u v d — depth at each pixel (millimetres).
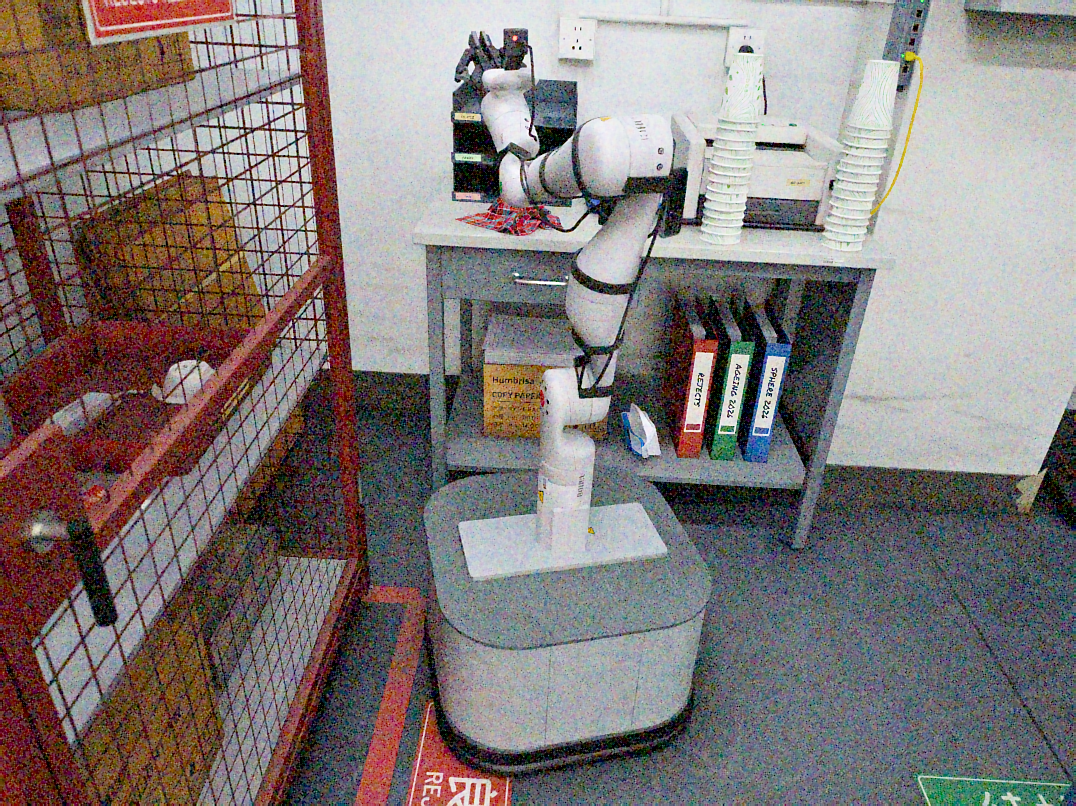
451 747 1341
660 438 1980
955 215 1691
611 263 1032
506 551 1353
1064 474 2173
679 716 1381
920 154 1632
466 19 1880
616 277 1039
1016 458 1982
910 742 1417
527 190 1204
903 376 1881
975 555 1896
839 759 1379
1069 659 1612
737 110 1402
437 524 1426
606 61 1914
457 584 1290
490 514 1459
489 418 1925
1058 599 1771
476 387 2176
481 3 1862
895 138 1630
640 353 2292
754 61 1369
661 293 2200
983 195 1669
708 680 1521
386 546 1828
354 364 2340
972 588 1791
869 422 1945
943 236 1714
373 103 1979
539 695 1240
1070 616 1724
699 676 1529
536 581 1304
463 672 1246
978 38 1524
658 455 1909
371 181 2075
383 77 1949
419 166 2052
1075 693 1534
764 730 1425
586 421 1242
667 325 2246
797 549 1880
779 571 1813
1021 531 1990
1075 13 1368
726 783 1328
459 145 1758
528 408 1911
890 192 1672
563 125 1626
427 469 2114
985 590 1787
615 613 1247
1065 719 1478
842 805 1302
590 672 1242
